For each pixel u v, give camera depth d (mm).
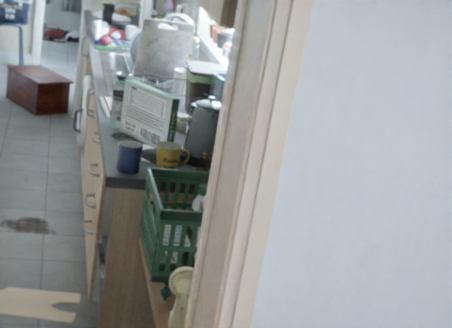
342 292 1513
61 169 5145
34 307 3498
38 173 5014
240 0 1451
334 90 1362
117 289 2789
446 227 1506
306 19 1289
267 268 1462
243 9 1448
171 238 2290
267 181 1379
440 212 1492
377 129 1405
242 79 1430
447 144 1443
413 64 1374
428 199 1476
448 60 1384
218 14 2558
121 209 2684
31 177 4932
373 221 1470
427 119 1417
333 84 1358
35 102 6109
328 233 1461
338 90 1364
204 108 2825
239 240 1418
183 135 3205
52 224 4342
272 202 1395
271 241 1443
